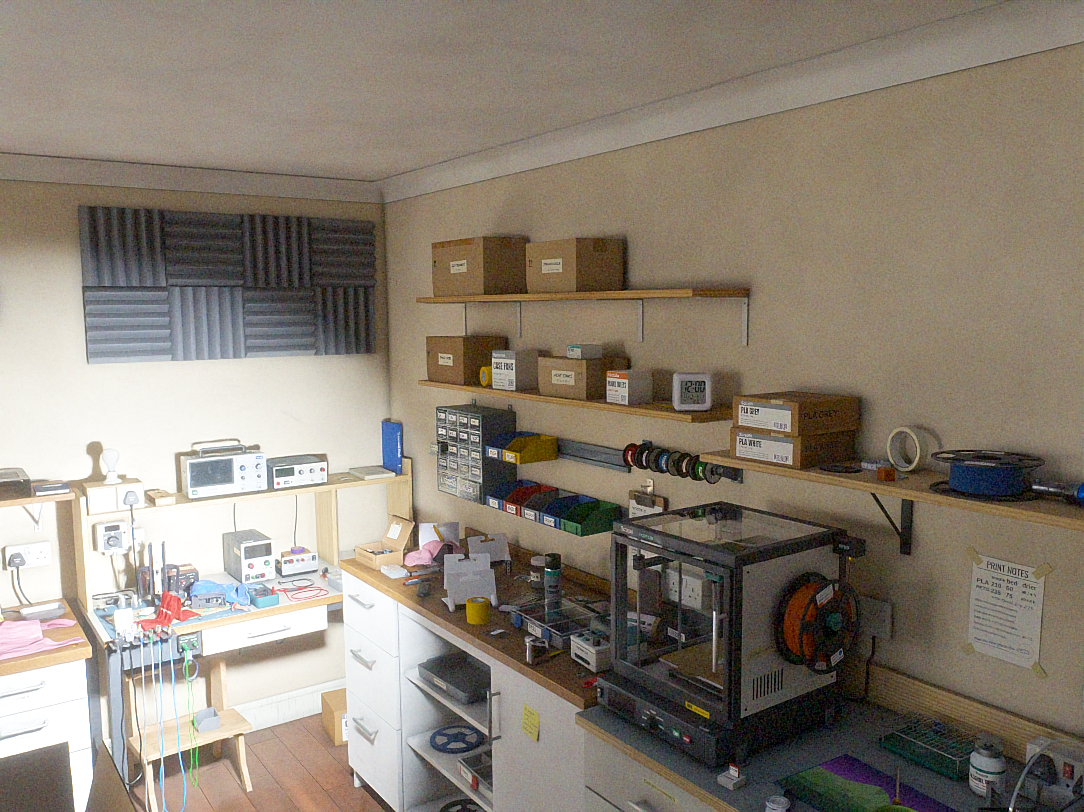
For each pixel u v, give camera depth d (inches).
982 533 74.74
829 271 85.24
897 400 80.32
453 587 110.85
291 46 76.15
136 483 132.29
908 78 77.02
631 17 69.40
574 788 87.82
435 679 114.94
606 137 109.46
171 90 90.92
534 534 129.63
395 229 158.97
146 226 138.20
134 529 141.08
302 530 158.14
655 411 94.36
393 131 113.04
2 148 122.08
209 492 138.66
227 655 139.96
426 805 123.88
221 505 149.64
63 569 136.71
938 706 78.24
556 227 120.08
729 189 94.73
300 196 152.76
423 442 155.97
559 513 117.65
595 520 110.28
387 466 161.82
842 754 74.11
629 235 108.20
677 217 101.33
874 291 81.44
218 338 146.11
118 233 135.81
